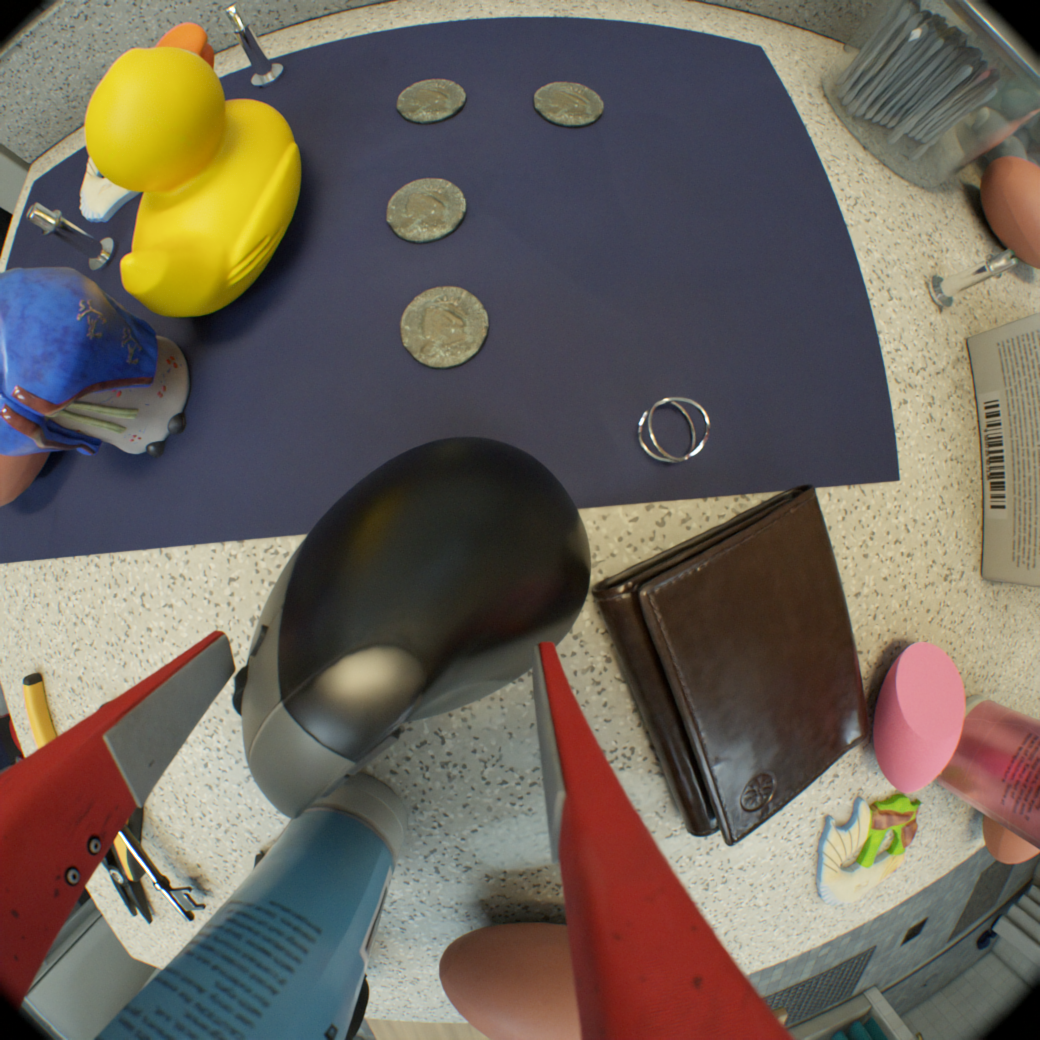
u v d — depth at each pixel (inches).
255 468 5.69
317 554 3.79
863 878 5.76
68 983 18.16
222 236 4.22
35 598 5.67
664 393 5.77
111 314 3.66
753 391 5.79
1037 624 6.06
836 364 5.80
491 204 5.67
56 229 4.12
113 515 5.66
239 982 2.09
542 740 3.09
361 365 5.69
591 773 2.34
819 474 5.83
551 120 5.56
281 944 2.67
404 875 5.89
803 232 5.75
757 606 4.97
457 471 4.11
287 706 3.02
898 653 5.96
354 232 5.64
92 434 4.45
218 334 5.63
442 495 3.87
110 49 3.79
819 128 5.73
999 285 5.87
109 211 5.35
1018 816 3.52
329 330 5.67
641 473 5.78
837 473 5.84
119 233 5.52
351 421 5.70
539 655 3.90
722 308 5.75
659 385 5.76
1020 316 5.90
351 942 3.24
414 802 5.86
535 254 5.69
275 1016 2.04
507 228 5.68
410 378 5.71
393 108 5.59
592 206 5.69
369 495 4.07
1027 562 4.81
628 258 5.72
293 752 3.04
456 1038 9.65
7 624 5.66
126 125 2.48
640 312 5.74
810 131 5.73
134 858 5.54
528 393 5.74
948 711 4.63
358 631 3.16
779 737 5.04
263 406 5.68
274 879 3.37
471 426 5.73
